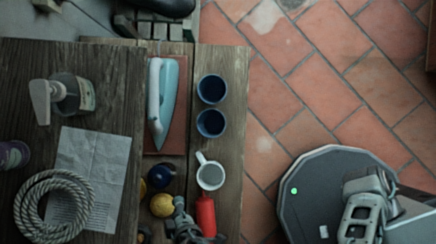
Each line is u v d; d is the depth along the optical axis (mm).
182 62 1352
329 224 1970
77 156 805
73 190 786
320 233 1970
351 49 2226
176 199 1142
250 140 2226
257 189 2226
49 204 805
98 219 805
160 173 1238
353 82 2226
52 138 806
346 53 2226
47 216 805
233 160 1366
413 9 2226
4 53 806
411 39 2226
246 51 1366
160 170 1239
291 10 2226
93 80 806
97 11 1578
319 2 2226
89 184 790
